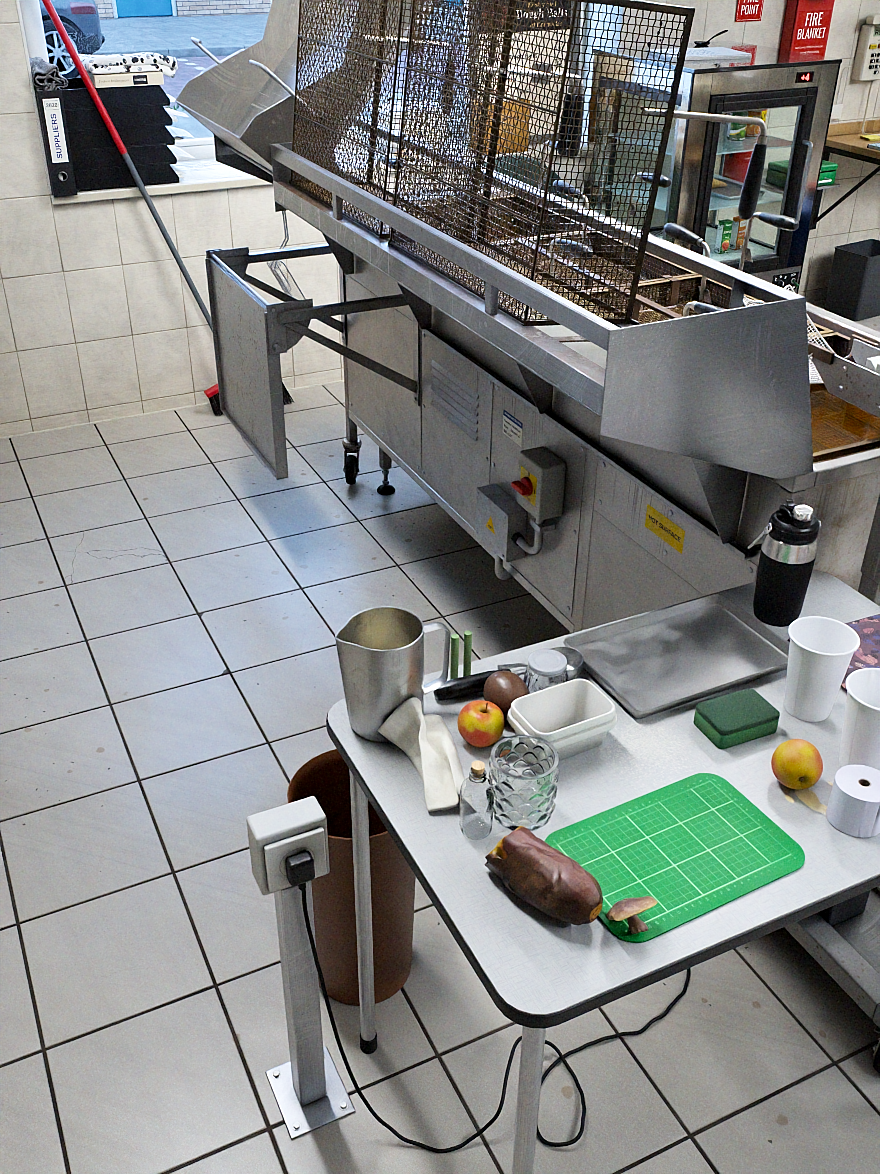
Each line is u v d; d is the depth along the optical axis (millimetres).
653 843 1297
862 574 1853
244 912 2142
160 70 3640
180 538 3377
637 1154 1737
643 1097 1819
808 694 1467
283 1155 1733
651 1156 1737
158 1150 1739
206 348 4155
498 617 3018
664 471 2073
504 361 2544
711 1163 1728
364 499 3601
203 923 2119
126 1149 1740
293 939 1591
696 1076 1852
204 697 2712
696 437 1619
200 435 4018
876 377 1898
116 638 2923
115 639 2919
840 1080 1848
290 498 3605
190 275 3998
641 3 1552
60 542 3352
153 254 3905
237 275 2965
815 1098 1820
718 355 1561
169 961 2043
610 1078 1847
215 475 3743
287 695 2720
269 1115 1788
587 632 1638
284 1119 1778
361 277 3218
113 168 3707
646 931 1187
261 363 2901
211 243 3975
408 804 1354
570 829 1315
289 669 2811
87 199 3699
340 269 3339
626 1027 1930
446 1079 1844
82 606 3053
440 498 3055
